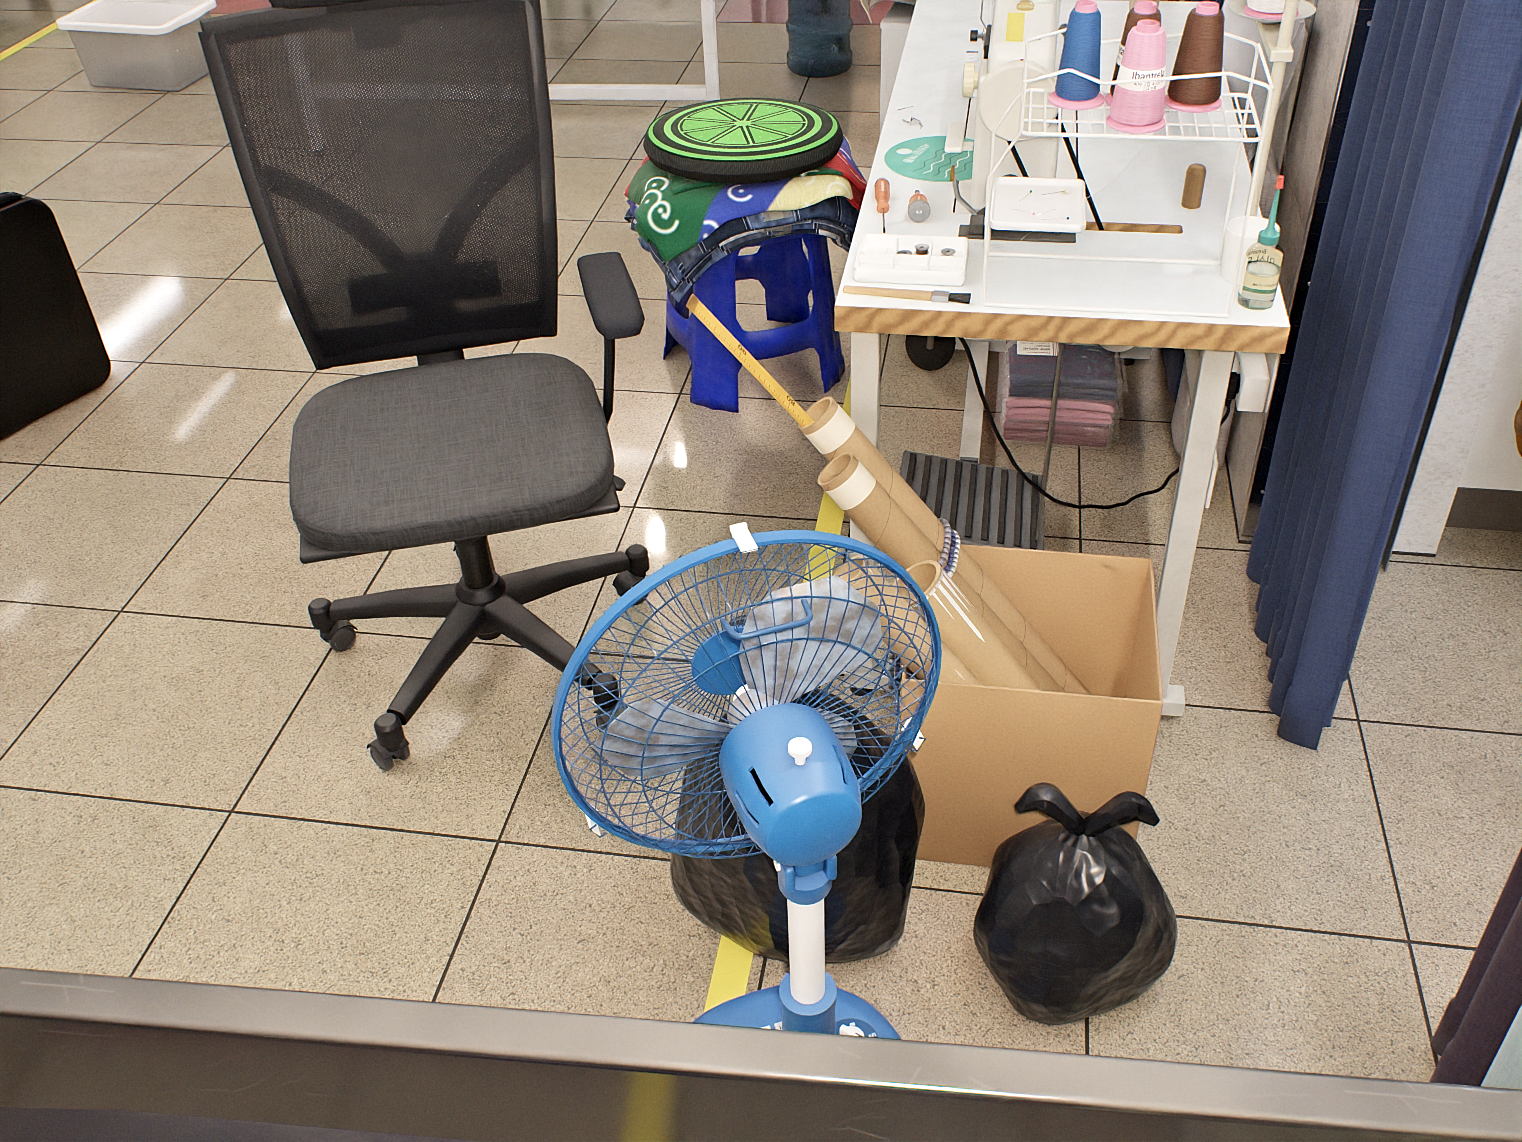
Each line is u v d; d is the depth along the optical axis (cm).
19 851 216.4
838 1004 184.8
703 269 288.6
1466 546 262.8
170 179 424.7
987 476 270.6
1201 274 188.9
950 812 201.2
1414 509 255.5
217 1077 60.7
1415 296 173.0
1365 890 201.5
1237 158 181.4
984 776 195.5
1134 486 281.8
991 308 183.5
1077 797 195.0
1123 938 174.0
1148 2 168.9
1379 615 248.3
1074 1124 55.3
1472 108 158.0
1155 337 181.1
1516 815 211.5
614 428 305.7
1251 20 241.3
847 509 192.7
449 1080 58.6
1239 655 241.5
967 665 192.5
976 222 199.1
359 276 222.9
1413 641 242.7
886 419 304.7
